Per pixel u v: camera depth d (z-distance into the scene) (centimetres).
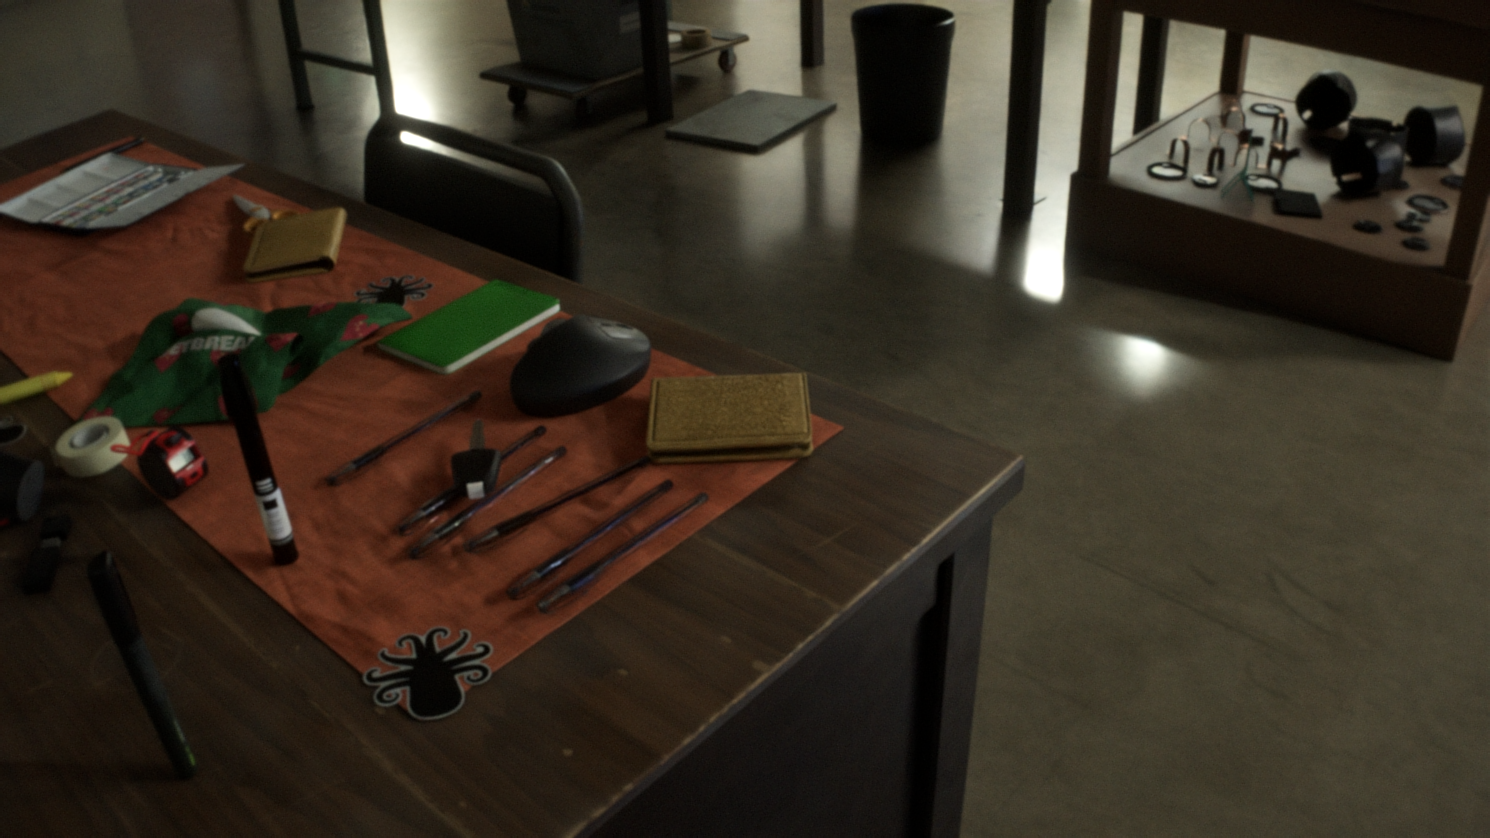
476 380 95.6
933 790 96.6
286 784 60.3
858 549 75.8
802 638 69.1
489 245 127.8
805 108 394.1
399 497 82.2
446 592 73.4
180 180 137.5
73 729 63.5
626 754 61.9
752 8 528.5
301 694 66.1
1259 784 152.7
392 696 65.7
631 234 315.3
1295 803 149.3
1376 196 277.1
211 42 546.4
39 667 67.9
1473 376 239.1
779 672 67.4
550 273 112.4
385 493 82.7
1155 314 266.9
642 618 71.0
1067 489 212.0
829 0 536.9
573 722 64.0
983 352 254.9
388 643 69.5
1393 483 208.4
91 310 111.0
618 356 92.3
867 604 72.6
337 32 538.8
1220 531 199.5
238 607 72.7
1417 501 203.3
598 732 63.3
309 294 111.0
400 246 119.5
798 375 90.3
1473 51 215.9
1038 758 159.7
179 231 127.0
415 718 64.5
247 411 69.8
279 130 413.2
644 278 292.1
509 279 111.7
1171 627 180.2
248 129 417.4
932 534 77.0
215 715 64.7
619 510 80.1
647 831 66.6
